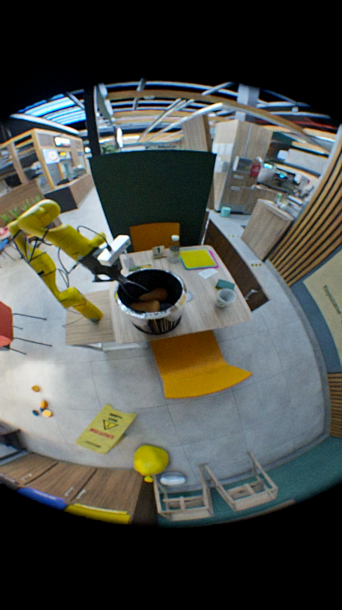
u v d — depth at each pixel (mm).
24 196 1853
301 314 1508
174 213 1032
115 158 478
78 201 2913
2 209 1818
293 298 1605
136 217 1008
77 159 2669
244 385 1179
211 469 610
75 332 800
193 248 1019
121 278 455
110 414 914
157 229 1151
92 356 1303
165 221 1102
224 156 1431
